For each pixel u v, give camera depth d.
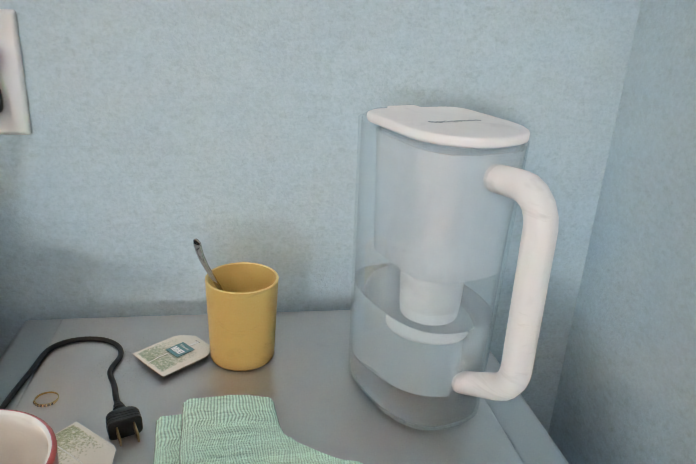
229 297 0.520
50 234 0.626
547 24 0.633
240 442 0.443
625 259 0.671
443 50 0.625
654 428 0.626
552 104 0.667
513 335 0.402
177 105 0.600
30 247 0.627
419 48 0.620
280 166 0.640
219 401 0.487
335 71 0.614
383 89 0.629
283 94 0.614
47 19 0.553
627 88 0.666
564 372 0.800
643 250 0.641
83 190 0.615
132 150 0.609
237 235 0.660
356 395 0.529
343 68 0.614
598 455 0.724
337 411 0.507
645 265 0.638
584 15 0.636
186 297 0.677
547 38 0.639
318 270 0.692
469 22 0.619
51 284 0.645
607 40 0.651
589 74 0.661
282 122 0.624
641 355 0.645
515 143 0.410
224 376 0.544
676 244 0.592
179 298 0.676
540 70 0.650
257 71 0.601
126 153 0.609
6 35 0.548
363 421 0.497
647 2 0.632
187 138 0.614
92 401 0.501
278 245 0.673
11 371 0.532
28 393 0.506
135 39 0.572
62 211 0.619
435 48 0.623
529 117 0.668
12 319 0.652
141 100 0.593
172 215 0.640
